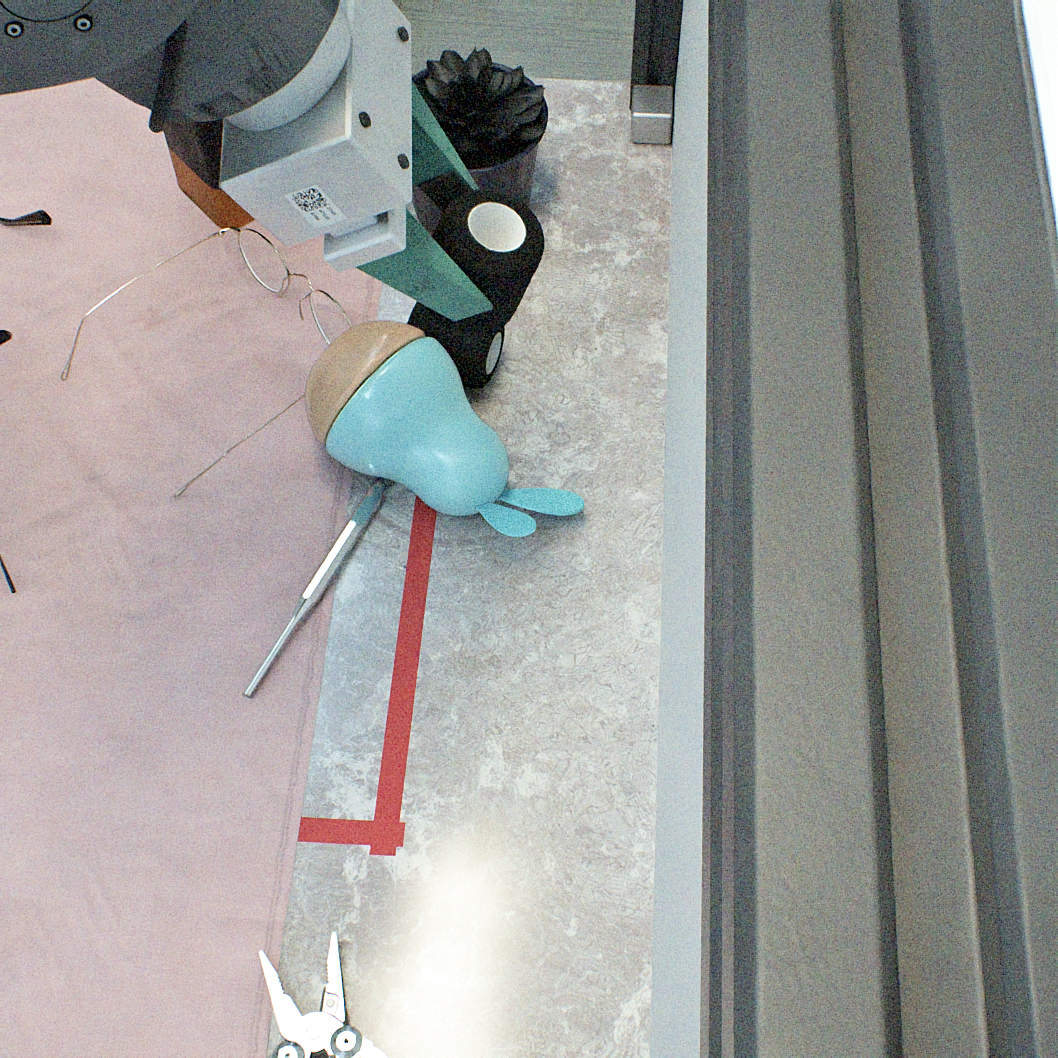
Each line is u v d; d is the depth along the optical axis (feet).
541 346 3.197
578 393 3.134
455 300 2.226
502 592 2.894
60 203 3.408
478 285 2.256
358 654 2.827
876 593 0.409
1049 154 0.490
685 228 2.715
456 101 3.163
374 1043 2.463
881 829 0.372
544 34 8.076
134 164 3.468
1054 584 0.405
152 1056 2.450
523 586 2.901
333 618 2.866
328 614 2.867
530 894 2.591
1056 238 0.474
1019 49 0.512
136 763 2.713
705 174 2.231
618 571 2.917
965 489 0.425
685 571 2.212
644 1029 2.473
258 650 2.829
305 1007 2.493
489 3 8.203
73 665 2.814
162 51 1.682
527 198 3.325
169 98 1.719
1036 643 0.396
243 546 2.945
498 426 3.092
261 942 2.546
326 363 2.851
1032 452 0.427
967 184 0.480
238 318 3.235
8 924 2.562
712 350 0.532
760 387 0.439
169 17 1.524
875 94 0.532
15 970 2.522
